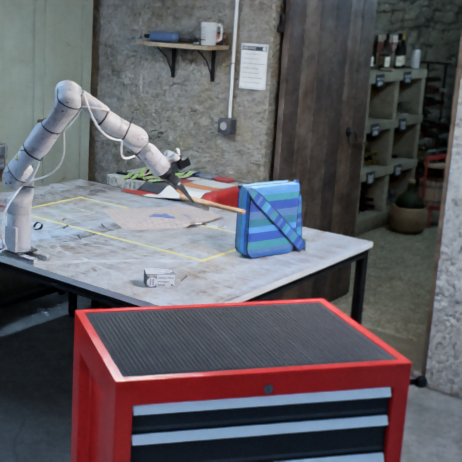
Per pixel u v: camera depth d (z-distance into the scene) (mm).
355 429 2260
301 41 4704
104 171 5562
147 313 2525
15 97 4995
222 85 4873
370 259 6378
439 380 4245
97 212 4207
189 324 2455
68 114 3145
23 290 5364
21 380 4239
